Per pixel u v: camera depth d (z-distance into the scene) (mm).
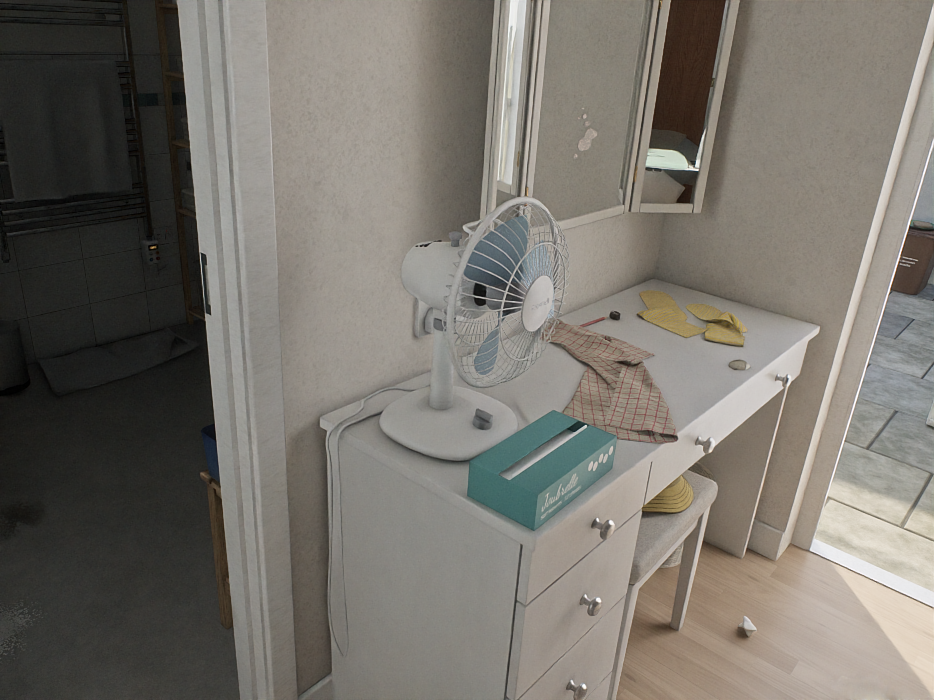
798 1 1774
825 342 1946
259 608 1387
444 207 1428
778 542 2173
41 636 1779
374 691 1488
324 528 1453
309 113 1132
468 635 1230
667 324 1834
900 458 2794
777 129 1884
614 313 1851
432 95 1313
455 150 1402
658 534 1557
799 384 2022
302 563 1436
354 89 1181
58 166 2808
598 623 1382
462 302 1147
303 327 1254
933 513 2474
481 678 1239
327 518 1450
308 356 1283
